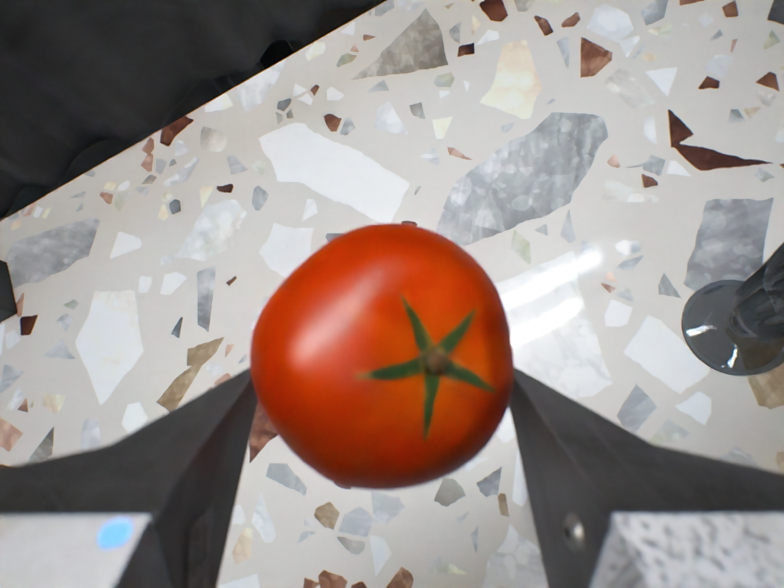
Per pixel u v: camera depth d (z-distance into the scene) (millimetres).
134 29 487
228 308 490
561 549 92
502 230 453
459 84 502
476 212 463
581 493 82
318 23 555
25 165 539
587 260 431
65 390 505
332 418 99
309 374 98
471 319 108
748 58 447
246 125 544
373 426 101
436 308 106
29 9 411
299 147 522
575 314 421
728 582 62
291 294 106
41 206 574
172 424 98
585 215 441
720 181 425
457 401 107
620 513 74
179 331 495
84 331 518
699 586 62
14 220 577
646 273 418
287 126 532
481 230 457
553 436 96
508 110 483
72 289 535
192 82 572
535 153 466
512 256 445
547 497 99
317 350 98
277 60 1222
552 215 447
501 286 440
